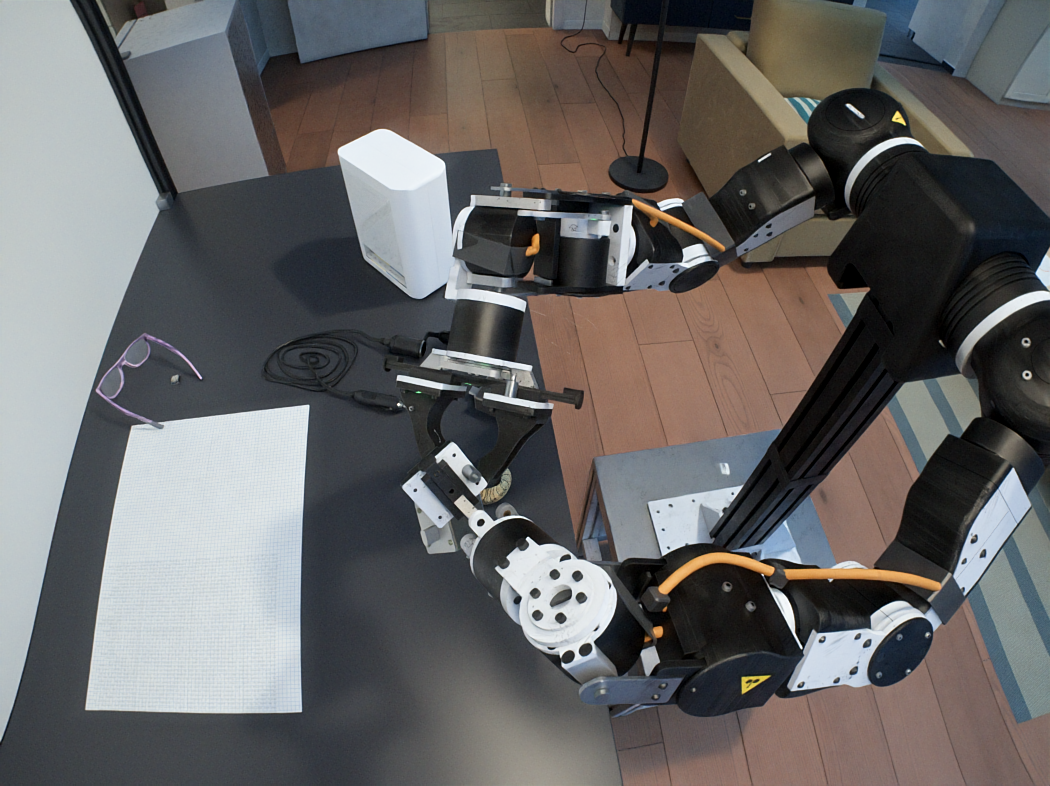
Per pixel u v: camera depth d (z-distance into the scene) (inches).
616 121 107.07
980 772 43.87
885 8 177.61
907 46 152.89
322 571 26.65
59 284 29.30
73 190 30.57
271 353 33.94
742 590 13.25
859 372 22.06
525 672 24.30
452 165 45.75
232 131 70.14
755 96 68.91
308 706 22.94
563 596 12.19
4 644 21.49
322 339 34.92
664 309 78.13
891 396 22.66
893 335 19.22
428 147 100.40
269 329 35.36
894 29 162.32
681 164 98.96
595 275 19.76
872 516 60.77
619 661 11.88
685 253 22.05
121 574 25.70
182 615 24.83
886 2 183.42
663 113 109.87
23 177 25.69
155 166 40.68
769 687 12.18
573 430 66.89
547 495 29.32
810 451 25.98
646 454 43.98
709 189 87.54
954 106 127.99
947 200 14.42
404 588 26.36
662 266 20.94
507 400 17.24
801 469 27.18
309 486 29.23
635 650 12.16
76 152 30.65
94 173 32.94
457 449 15.47
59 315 29.25
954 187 14.65
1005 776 43.53
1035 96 130.37
